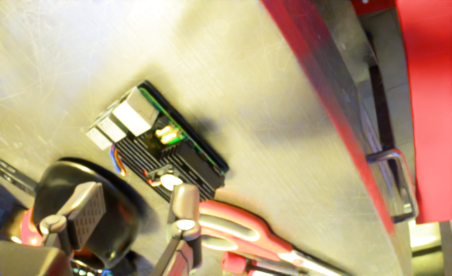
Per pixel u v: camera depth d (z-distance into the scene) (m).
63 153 0.274
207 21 0.148
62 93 0.213
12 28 0.175
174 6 0.146
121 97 0.189
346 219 0.240
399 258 0.279
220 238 0.314
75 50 0.180
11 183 0.346
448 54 0.216
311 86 0.162
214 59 0.164
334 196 0.222
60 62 0.190
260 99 0.176
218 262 0.362
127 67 0.182
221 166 0.225
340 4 0.749
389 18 0.909
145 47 0.168
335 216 0.240
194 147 0.208
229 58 0.161
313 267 0.298
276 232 0.279
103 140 0.201
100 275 0.370
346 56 0.856
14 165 0.330
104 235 0.256
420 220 0.385
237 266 0.297
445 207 0.353
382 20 0.923
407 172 0.297
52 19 0.165
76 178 0.254
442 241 1.144
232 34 0.151
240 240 0.287
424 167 0.315
